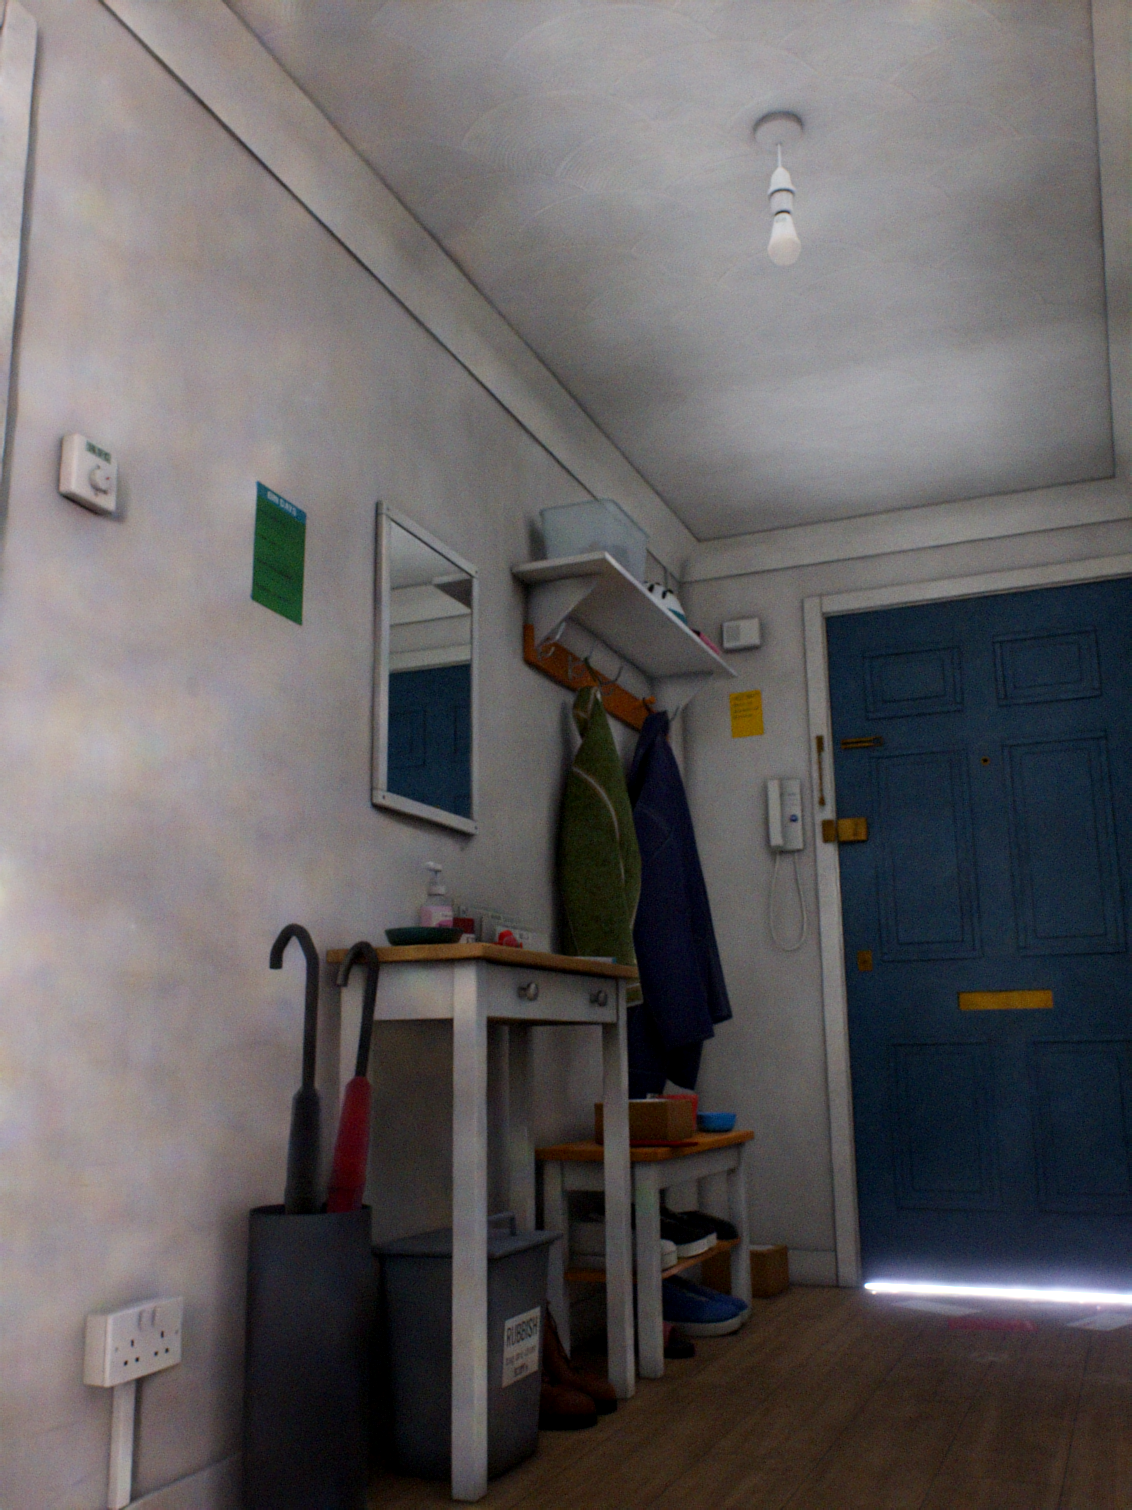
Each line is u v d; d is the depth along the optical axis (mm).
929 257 2899
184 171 2197
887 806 4180
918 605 4273
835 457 3866
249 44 2252
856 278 2974
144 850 1955
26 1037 1716
